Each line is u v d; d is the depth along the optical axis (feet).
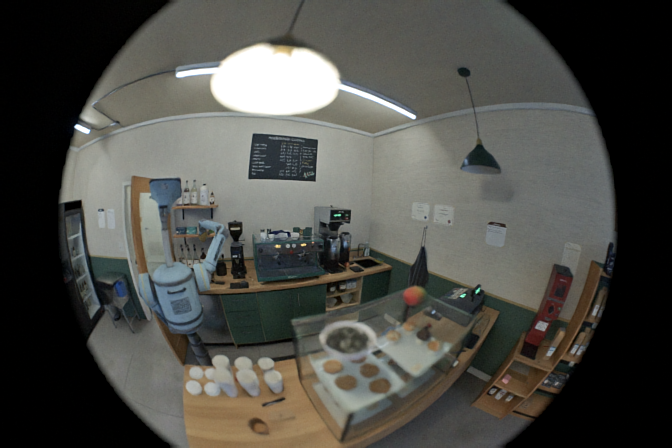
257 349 5.755
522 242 3.296
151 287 2.109
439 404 2.951
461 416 2.050
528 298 2.822
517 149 3.152
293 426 1.278
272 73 1.007
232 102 1.204
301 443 0.968
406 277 7.615
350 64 3.432
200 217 5.982
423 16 1.306
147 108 2.853
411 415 2.041
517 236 3.465
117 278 3.114
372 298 8.163
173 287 2.248
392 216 8.402
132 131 3.294
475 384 3.187
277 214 7.561
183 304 2.372
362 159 9.119
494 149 3.910
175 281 2.308
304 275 6.340
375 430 1.239
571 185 1.545
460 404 2.591
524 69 1.147
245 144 6.434
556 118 1.413
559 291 1.649
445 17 1.107
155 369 2.271
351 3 1.321
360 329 1.745
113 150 2.753
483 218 4.574
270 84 1.325
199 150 5.509
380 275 8.146
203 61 2.234
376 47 2.631
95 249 2.458
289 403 1.734
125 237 3.905
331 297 7.858
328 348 1.436
